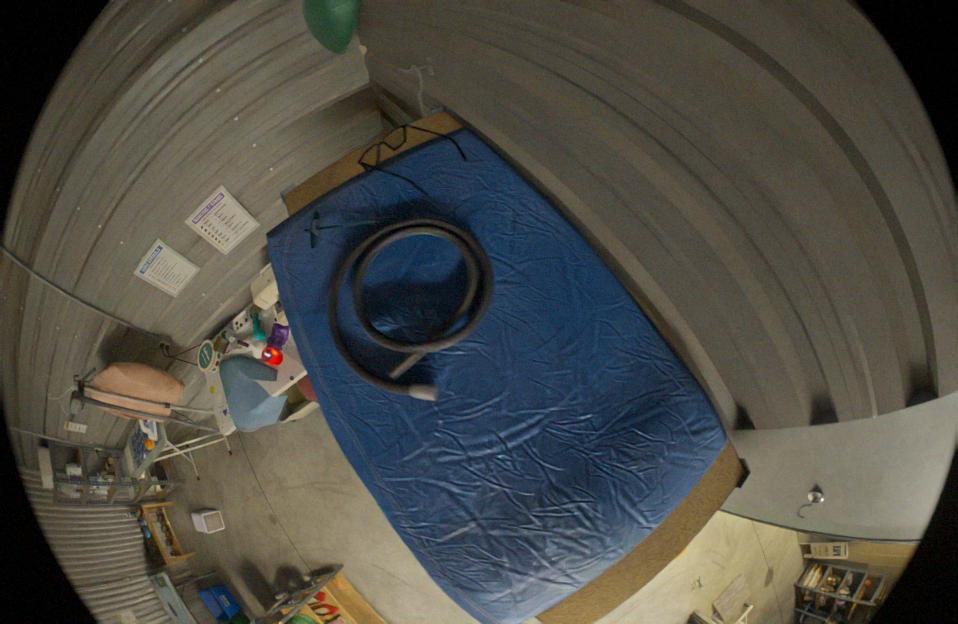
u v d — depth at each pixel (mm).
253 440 1728
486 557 255
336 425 313
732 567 1269
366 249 390
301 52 545
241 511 1502
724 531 1436
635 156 271
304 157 937
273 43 444
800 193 114
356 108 903
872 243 62
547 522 266
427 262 382
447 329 341
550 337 349
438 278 374
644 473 276
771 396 227
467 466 301
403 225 390
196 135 495
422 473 298
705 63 122
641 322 356
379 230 385
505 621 225
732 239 223
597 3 152
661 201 271
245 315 1288
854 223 74
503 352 343
